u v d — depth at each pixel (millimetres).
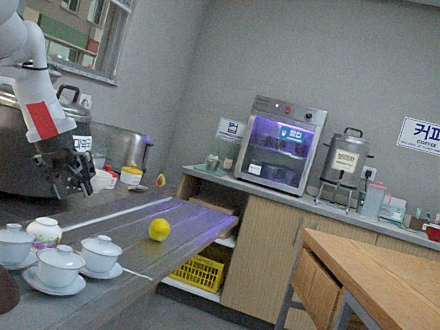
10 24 742
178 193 3149
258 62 3497
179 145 3669
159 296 3222
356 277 1148
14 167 1298
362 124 3333
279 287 2984
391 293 1092
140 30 2657
